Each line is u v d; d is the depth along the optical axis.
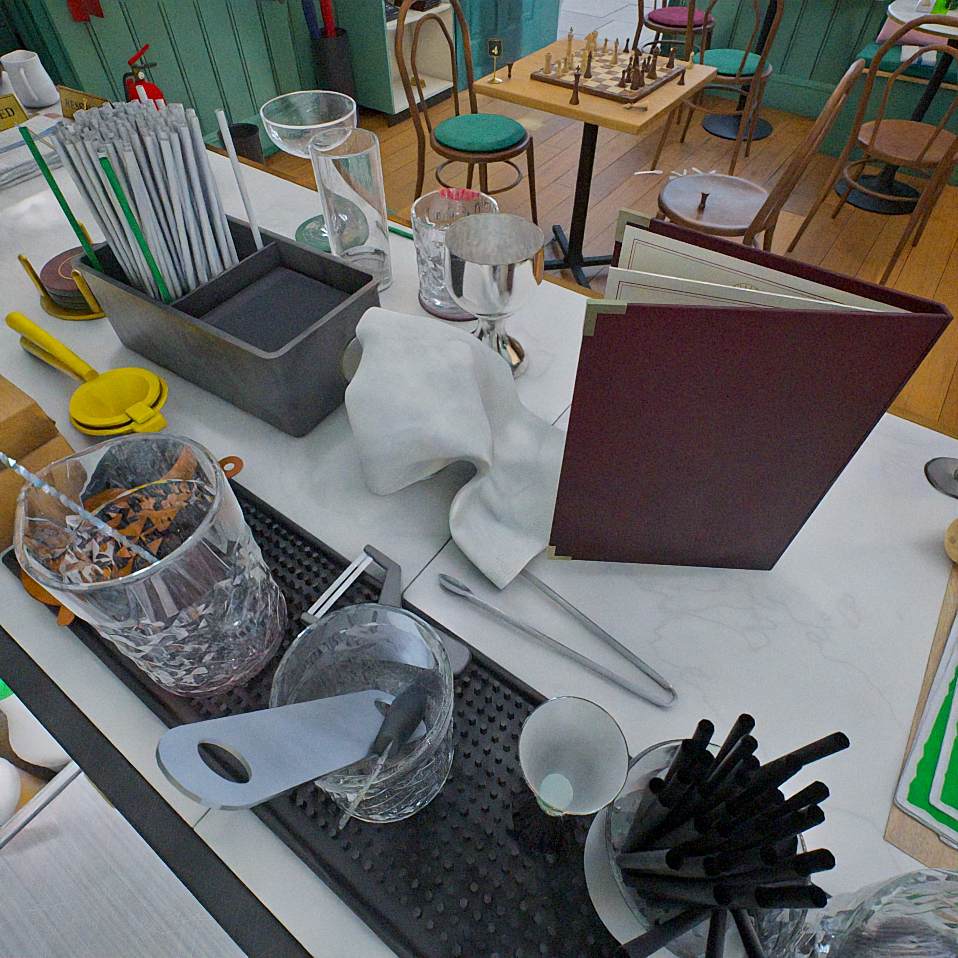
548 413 0.550
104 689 0.389
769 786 0.211
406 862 0.326
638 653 0.404
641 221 0.332
